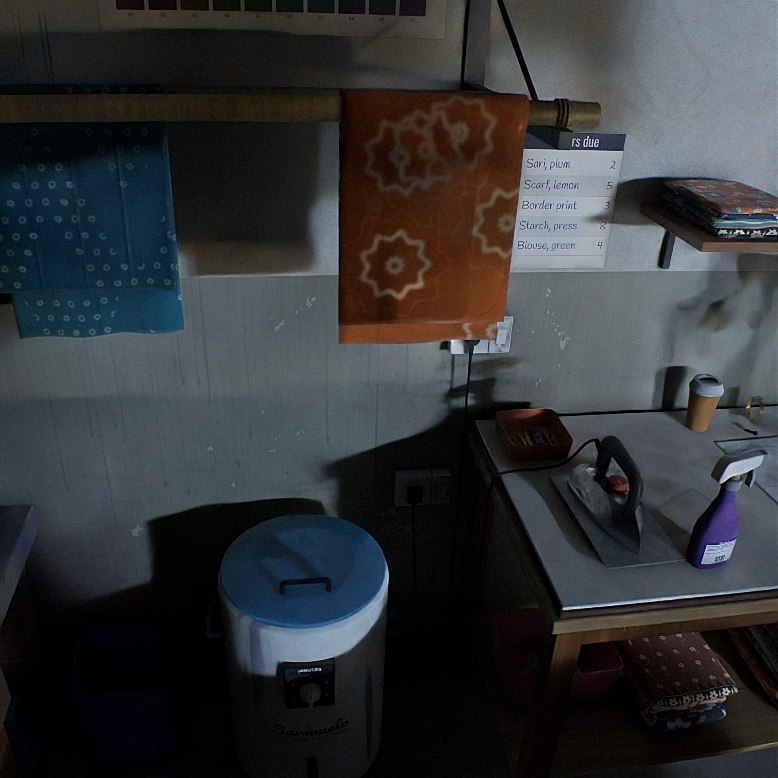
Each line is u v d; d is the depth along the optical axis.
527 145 1.465
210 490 1.747
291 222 1.475
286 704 1.492
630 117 1.471
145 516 1.756
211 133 1.374
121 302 1.351
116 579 1.832
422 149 0.960
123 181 1.210
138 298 1.344
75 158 1.180
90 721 1.696
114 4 1.247
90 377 1.569
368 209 0.987
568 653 1.297
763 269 1.680
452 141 0.959
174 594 1.881
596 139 1.479
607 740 1.631
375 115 0.928
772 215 1.355
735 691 1.673
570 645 1.287
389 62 1.359
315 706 1.507
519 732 1.644
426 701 2.007
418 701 2.006
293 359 1.618
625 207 1.561
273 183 1.434
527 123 0.974
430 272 1.042
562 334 1.685
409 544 1.913
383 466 1.785
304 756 1.600
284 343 1.597
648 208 1.530
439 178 0.980
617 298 1.661
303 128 1.394
